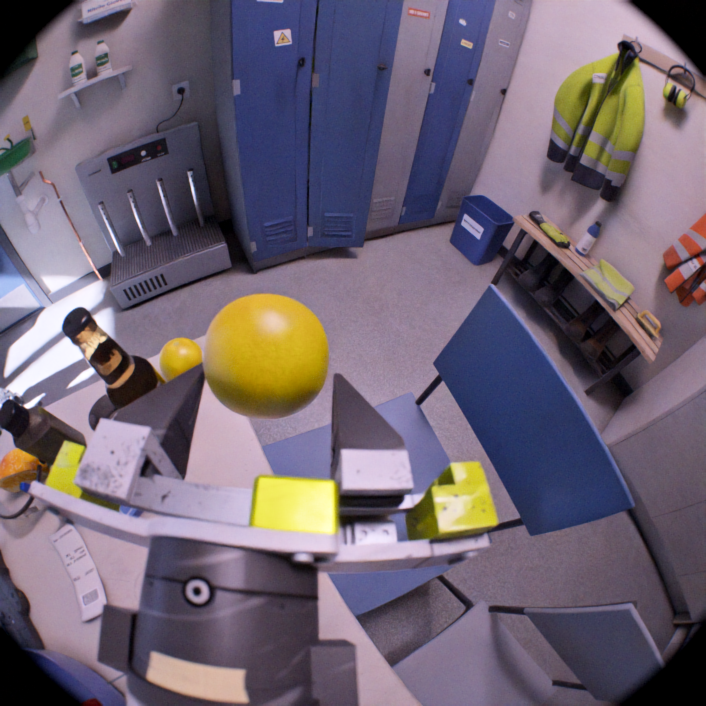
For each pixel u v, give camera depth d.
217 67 0.827
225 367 0.119
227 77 0.753
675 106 0.482
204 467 0.327
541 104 1.097
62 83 0.535
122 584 0.223
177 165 1.163
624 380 1.307
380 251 1.729
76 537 0.233
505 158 1.497
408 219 1.754
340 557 0.072
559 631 0.274
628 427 0.941
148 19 0.548
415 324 1.442
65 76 0.519
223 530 0.061
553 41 0.782
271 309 0.127
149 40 0.640
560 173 1.237
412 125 1.204
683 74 0.332
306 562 0.063
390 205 1.591
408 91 1.035
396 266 1.667
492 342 0.458
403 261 1.700
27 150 0.543
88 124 0.779
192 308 1.366
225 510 0.077
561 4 0.573
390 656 0.663
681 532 0.622
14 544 0.190
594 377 1.386
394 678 0.204
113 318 1.284
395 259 1.702
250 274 1.525
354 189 1.285
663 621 0.545
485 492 0.084
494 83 1.122
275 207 1.255
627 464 0.914
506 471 0.468
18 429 0.194
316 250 1.627
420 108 1.134
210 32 0.750
